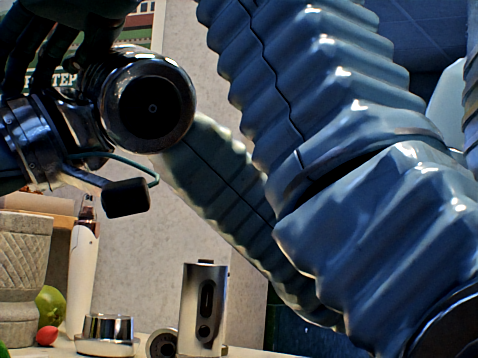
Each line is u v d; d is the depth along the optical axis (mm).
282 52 296
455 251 234
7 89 526
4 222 825
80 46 519
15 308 843
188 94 493
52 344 902
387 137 262
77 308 945
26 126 462
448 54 5265
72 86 1239
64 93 489
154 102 481
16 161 469
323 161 266
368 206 254
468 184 254
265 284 1150
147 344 760
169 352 774
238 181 535
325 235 261
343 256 254
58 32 519
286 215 286
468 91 480
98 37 488
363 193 255
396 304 241
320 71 283
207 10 334
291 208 282
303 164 271
